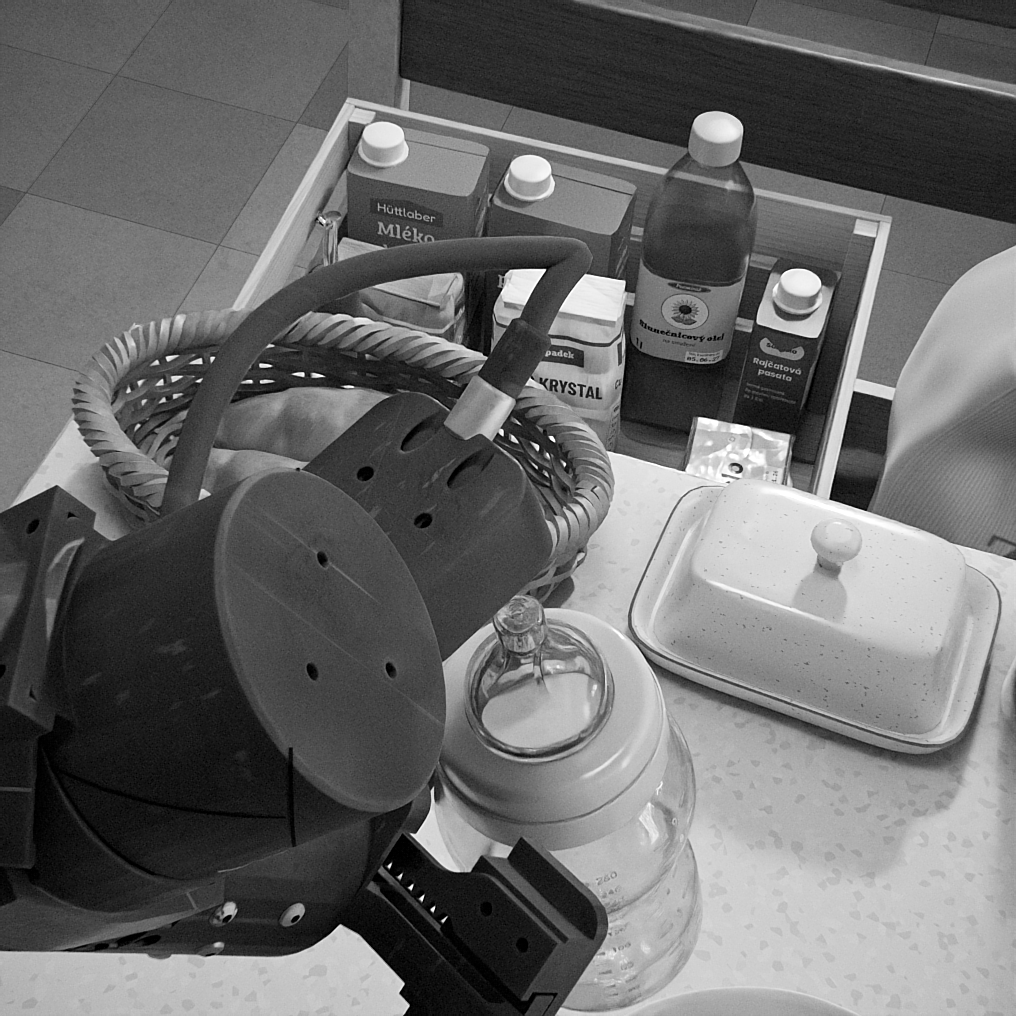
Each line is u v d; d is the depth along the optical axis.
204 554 0.283
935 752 0.846
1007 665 0.881
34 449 1.933
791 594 0.829
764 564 0.840
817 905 0.792
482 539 0.365
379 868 0.412
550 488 0.923
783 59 1.301
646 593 0.874
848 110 1.312
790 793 0.827
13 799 0.290
